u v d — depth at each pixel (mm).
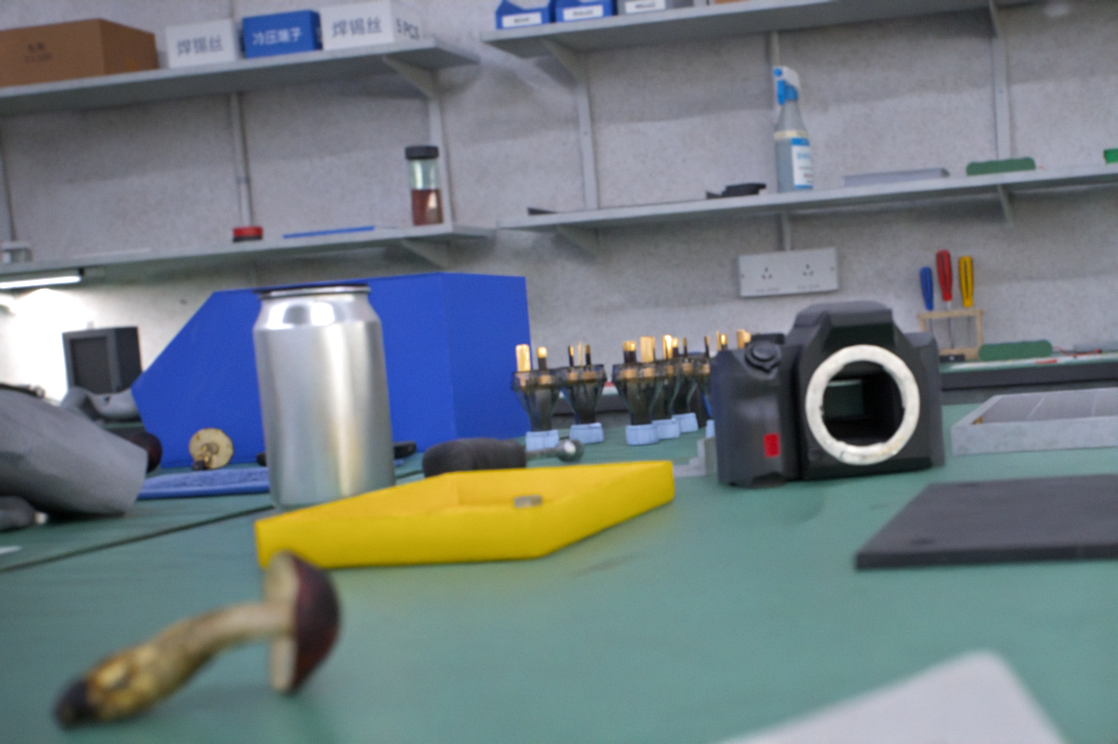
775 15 3127
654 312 3434
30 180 3692
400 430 1388
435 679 405
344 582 598
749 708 349
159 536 822
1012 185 3073
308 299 848
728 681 378
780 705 350
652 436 1266
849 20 3233
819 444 852
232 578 633
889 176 3086
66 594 622
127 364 3346
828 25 3295
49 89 3367
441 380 1376
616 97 3399
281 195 3573
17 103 3486
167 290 3654
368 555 634
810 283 3324
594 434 1340
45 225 3697
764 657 403
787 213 3334
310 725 364
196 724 373
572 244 3453
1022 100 3235
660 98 3381
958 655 388
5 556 779
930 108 3273
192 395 1424
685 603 494
